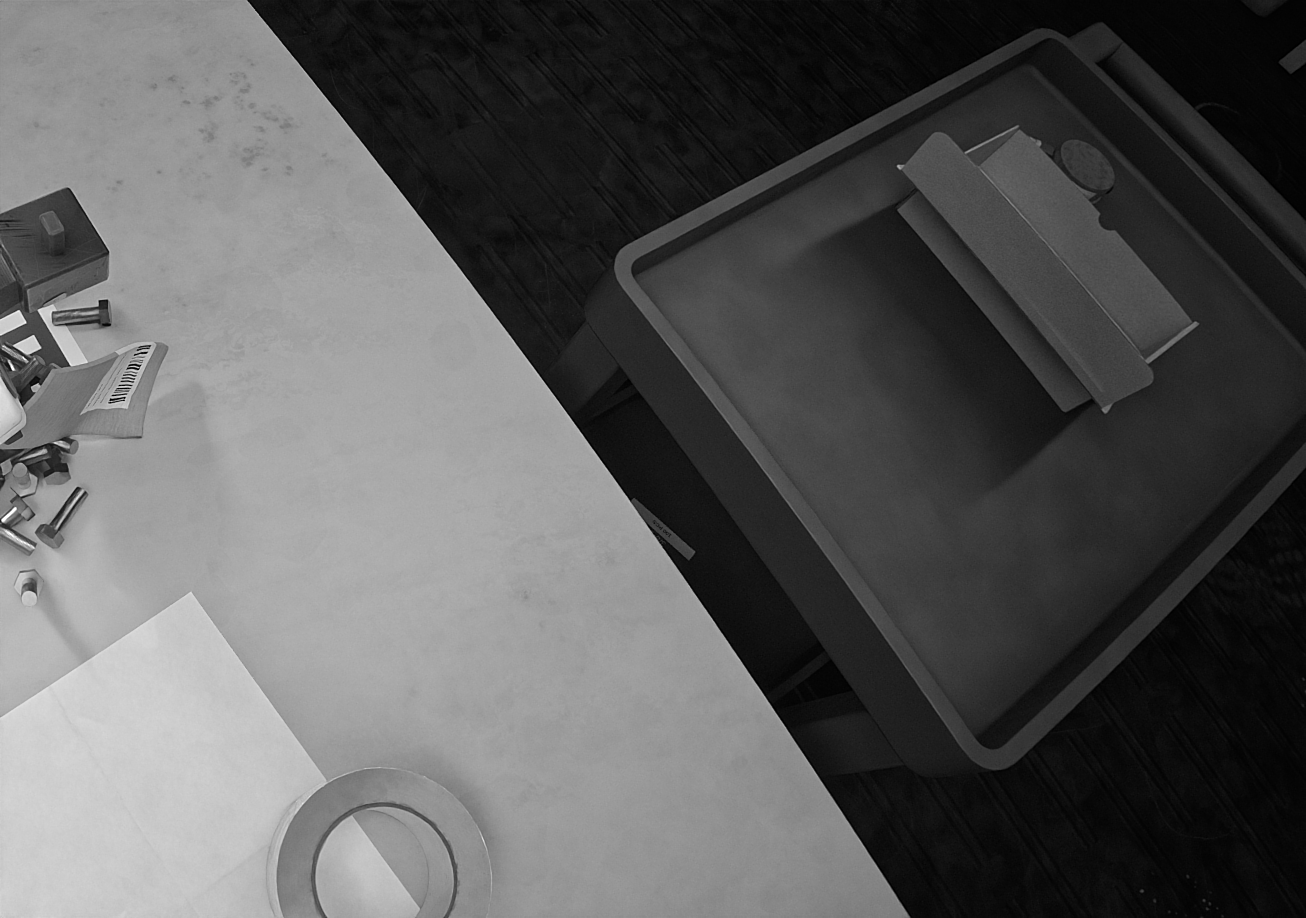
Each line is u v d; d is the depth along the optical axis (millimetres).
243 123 797
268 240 747
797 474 702
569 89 1894
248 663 610
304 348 706
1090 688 578
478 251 1727
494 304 1680
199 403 689
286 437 677
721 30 1972
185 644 616
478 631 616
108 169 778
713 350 749
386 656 610
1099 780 1289
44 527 633
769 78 1913
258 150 785
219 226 753
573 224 1751
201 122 798
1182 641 1376
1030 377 734
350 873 554
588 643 610
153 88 815
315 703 599
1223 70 1955
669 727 584
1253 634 1373
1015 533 675
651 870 547
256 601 628
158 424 682
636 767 575
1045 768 1303
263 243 746
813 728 727
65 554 643
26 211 438
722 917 533
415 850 559
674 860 549
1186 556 632
